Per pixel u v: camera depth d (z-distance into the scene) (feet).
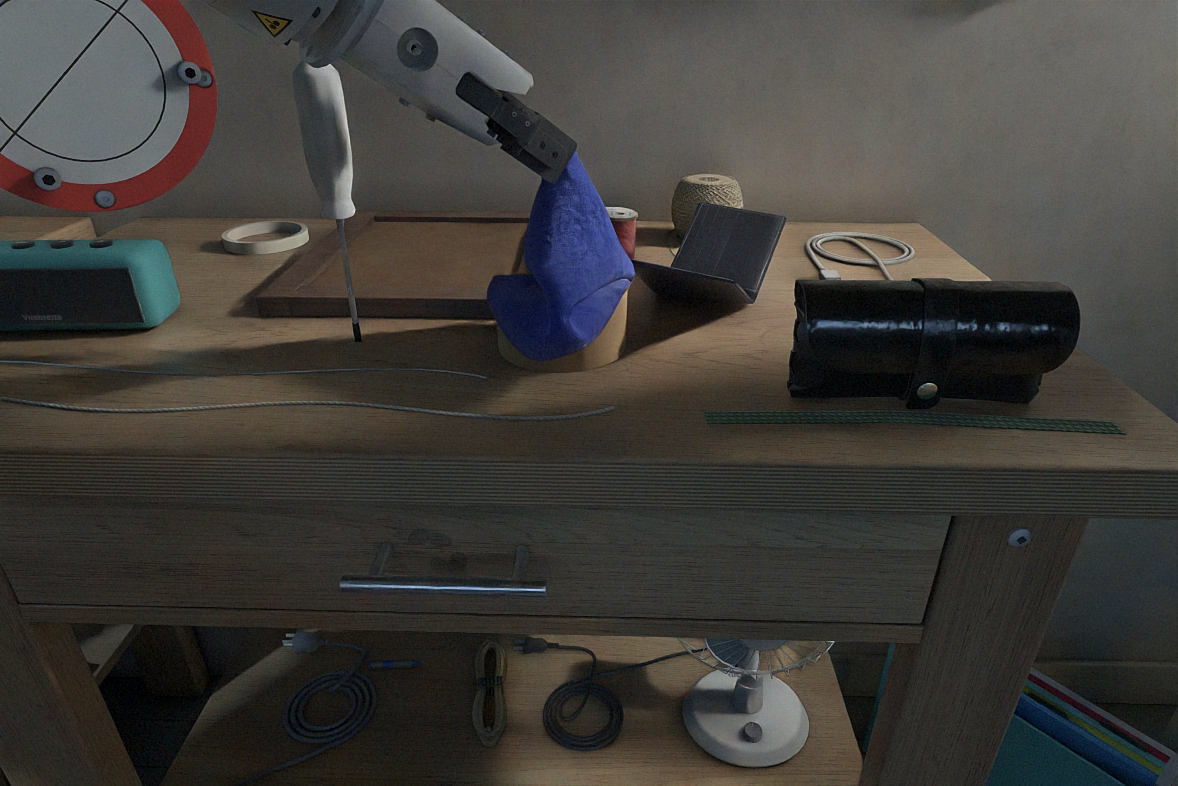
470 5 2.611
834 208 2.901
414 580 1.618
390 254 2.447
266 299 2.062
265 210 2.980
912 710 1.944
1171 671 3.957
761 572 1.743
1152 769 2.852
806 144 2.792
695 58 2.667
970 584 1.739
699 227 2.324
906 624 1.813
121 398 1.669
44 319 1.935
